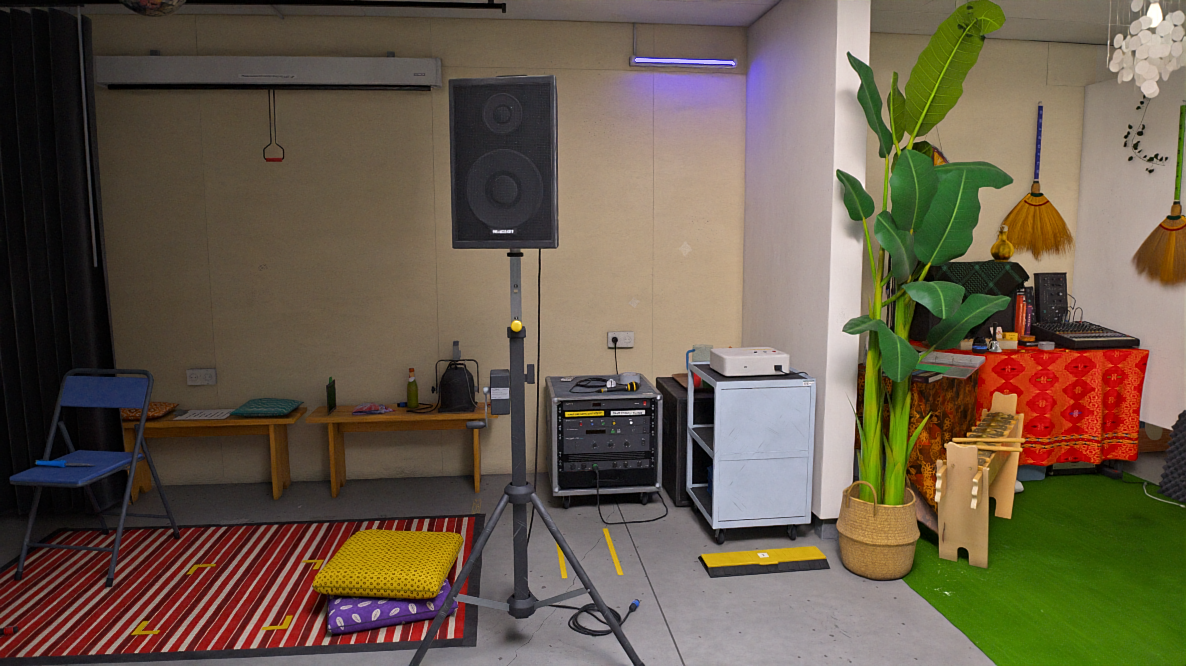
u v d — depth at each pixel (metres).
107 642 2.461
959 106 4.325
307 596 2.809
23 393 3.379
